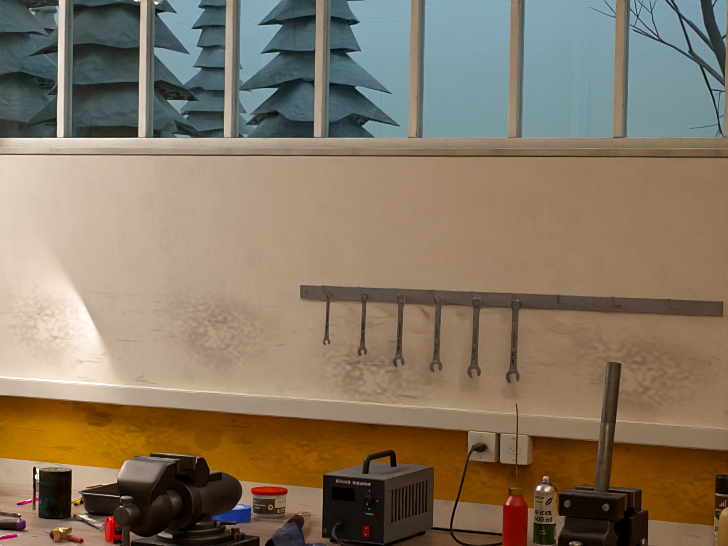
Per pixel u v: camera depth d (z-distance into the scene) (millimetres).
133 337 5924
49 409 6079
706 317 5080
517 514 5076
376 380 5538
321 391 5623
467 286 5398
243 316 5740
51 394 6025
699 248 5084
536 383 5309
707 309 5073
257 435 5727
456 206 5408
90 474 6011
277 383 5691
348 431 5585
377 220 5525
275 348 5691
